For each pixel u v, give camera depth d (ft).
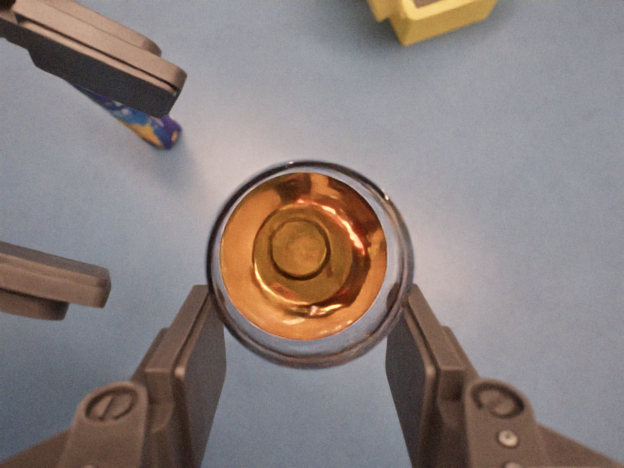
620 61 1.733
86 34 0.309
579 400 1.485
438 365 0.262
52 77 1.734
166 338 0.287
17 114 1.704
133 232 1.609
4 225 1.618
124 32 0.345
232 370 1.513
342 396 1.495
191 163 1.659
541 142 1.668
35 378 1.511
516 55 1.740
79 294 0.307
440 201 1.625
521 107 1.696
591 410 1.479
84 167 1.659
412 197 1.628
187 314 0.319
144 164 1.660
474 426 0.222
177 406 0.268
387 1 1.409
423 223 1.609
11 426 1.479
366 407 1.487
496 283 1.565
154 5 1.794
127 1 1.799
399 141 1.671
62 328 1.544
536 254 1.584
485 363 1.512
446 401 0.265
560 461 0.219
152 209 1.626
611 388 1.492
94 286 0.312
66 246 1.601
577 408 1.480
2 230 1.614
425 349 0.283
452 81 1.718
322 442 1.466
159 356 0.267
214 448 1.464
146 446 0.221
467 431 0.218
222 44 1.756
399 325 0.344
